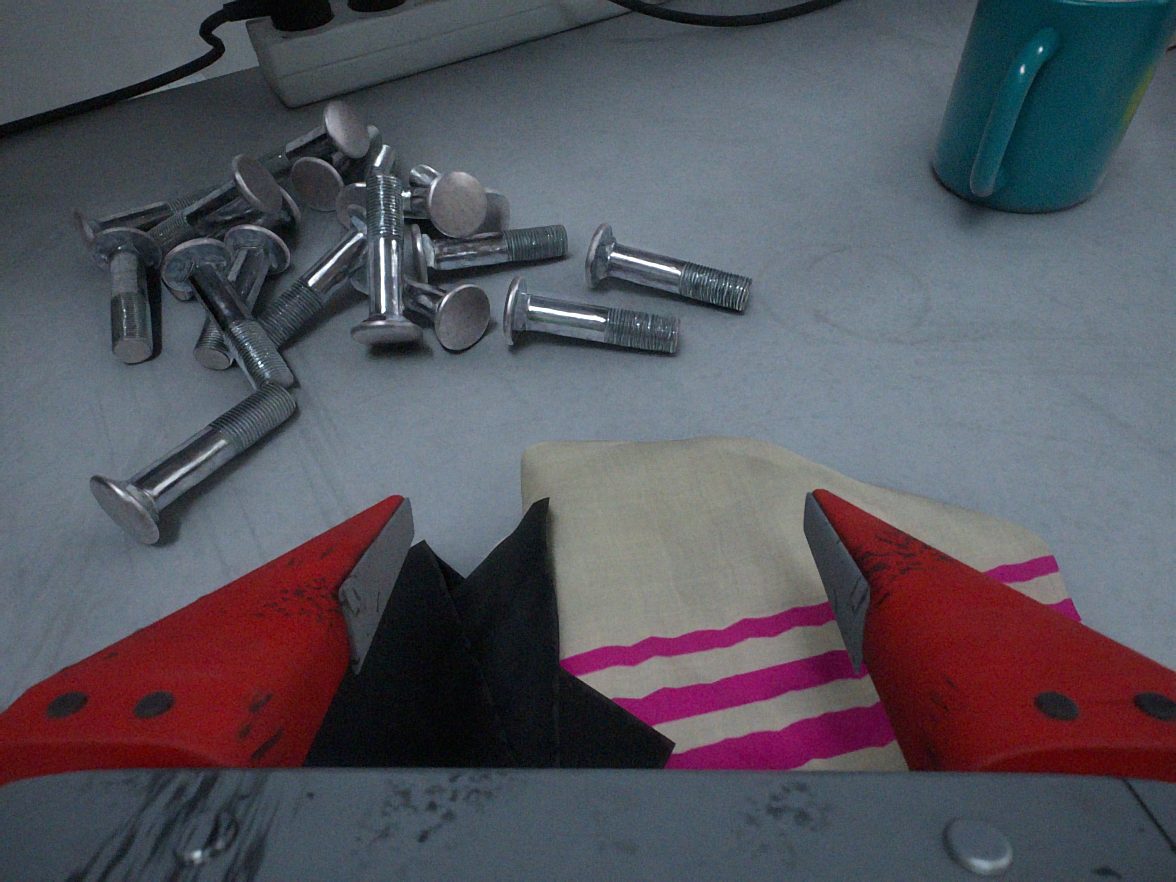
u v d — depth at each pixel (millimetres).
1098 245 360
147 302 350
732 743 196
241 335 313
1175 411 288
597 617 206
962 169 382
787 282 354
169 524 276
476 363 327
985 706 97
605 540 220
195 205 373
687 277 334
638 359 323
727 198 406
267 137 483
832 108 470
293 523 273
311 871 74
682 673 203
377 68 519
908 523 229
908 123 451
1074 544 251
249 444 292
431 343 337
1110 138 353
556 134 466
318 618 126
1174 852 73
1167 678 100
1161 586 239
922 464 277
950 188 396
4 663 242
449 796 82
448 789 82
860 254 366
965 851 72
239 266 350
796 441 287
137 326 333
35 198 444
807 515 166
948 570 129
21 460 302
